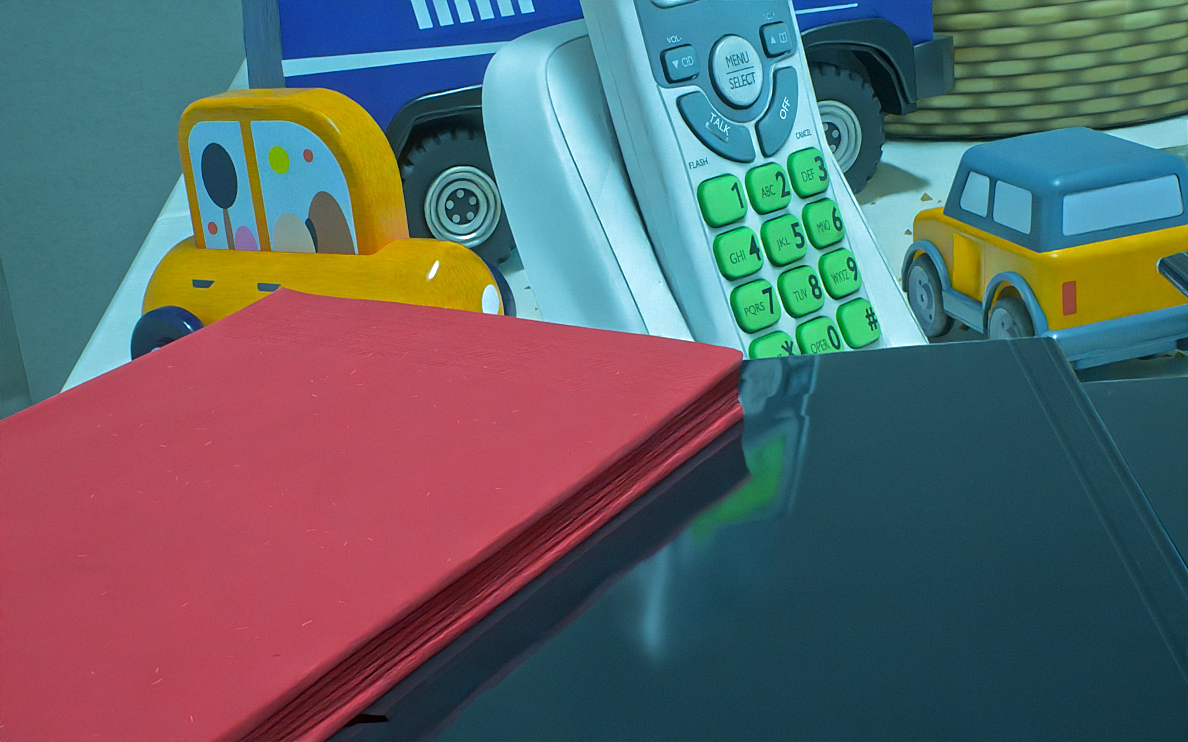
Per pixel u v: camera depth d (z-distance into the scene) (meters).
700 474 0.250
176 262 0.504
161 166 2.125
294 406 0.266
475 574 0.215
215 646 0.196
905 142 0.746
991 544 0.221
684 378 0.259
